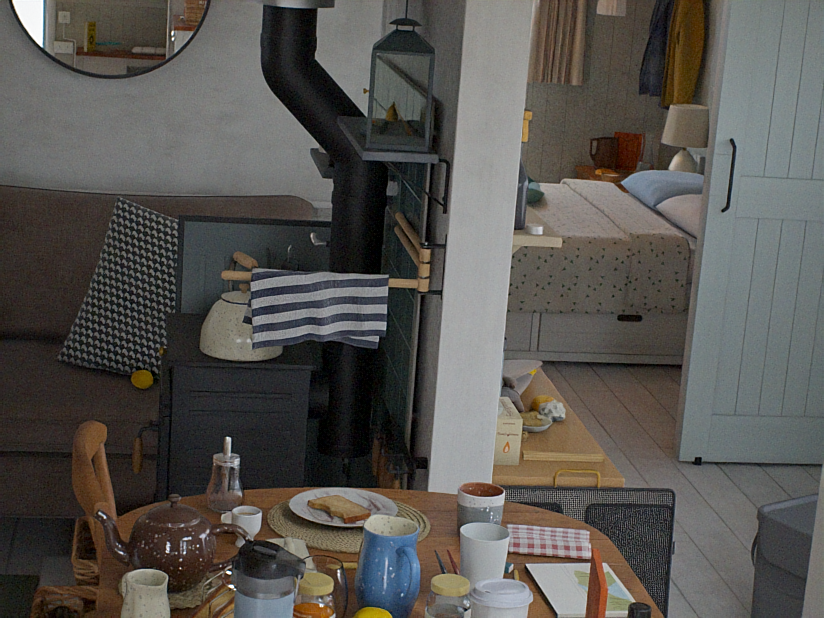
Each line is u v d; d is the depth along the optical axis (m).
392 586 2.701
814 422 6.040
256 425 3.927
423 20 3.892
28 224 5.177
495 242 3.427
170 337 4.035
